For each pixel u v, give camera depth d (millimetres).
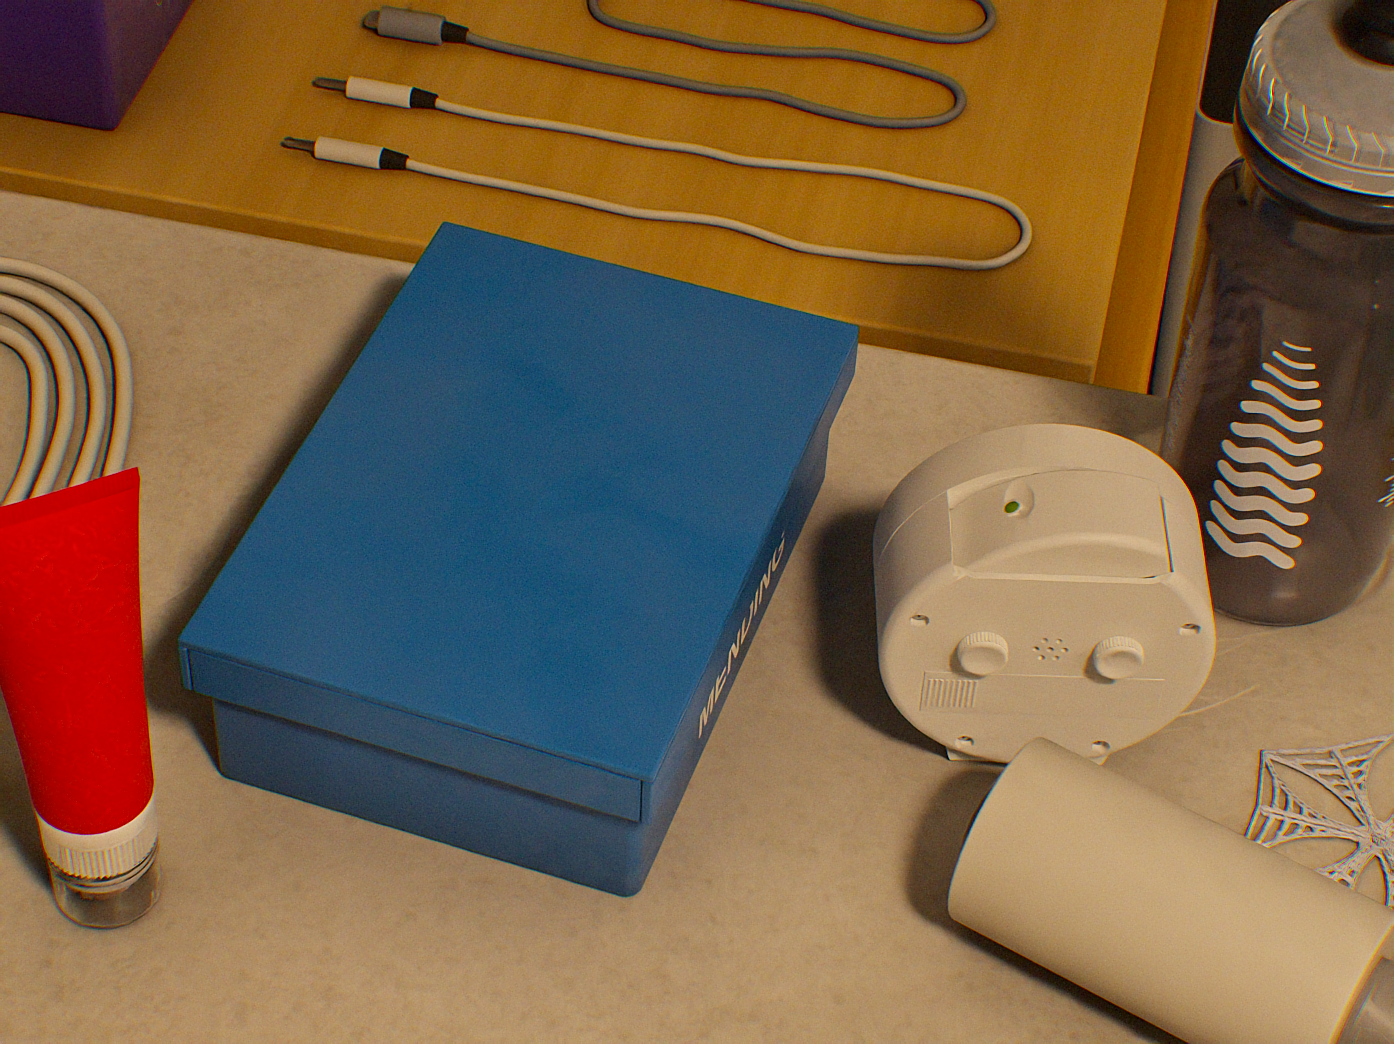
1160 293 1117
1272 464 777
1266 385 760
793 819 774
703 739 783
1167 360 2295
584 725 718
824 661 814
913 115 1159
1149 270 1125
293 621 739
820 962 741
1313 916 693
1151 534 730
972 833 717
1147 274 1123
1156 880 701
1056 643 748
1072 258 1100
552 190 1112
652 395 804
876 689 807
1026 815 714
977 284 1088
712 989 734
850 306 1076
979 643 743
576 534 765
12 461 859
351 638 736
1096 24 1207
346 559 755
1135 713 768
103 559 660
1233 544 804
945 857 767
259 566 753
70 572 656
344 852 761
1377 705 810
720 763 787
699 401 803
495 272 838
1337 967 685
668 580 754
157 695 797
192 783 775
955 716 769
